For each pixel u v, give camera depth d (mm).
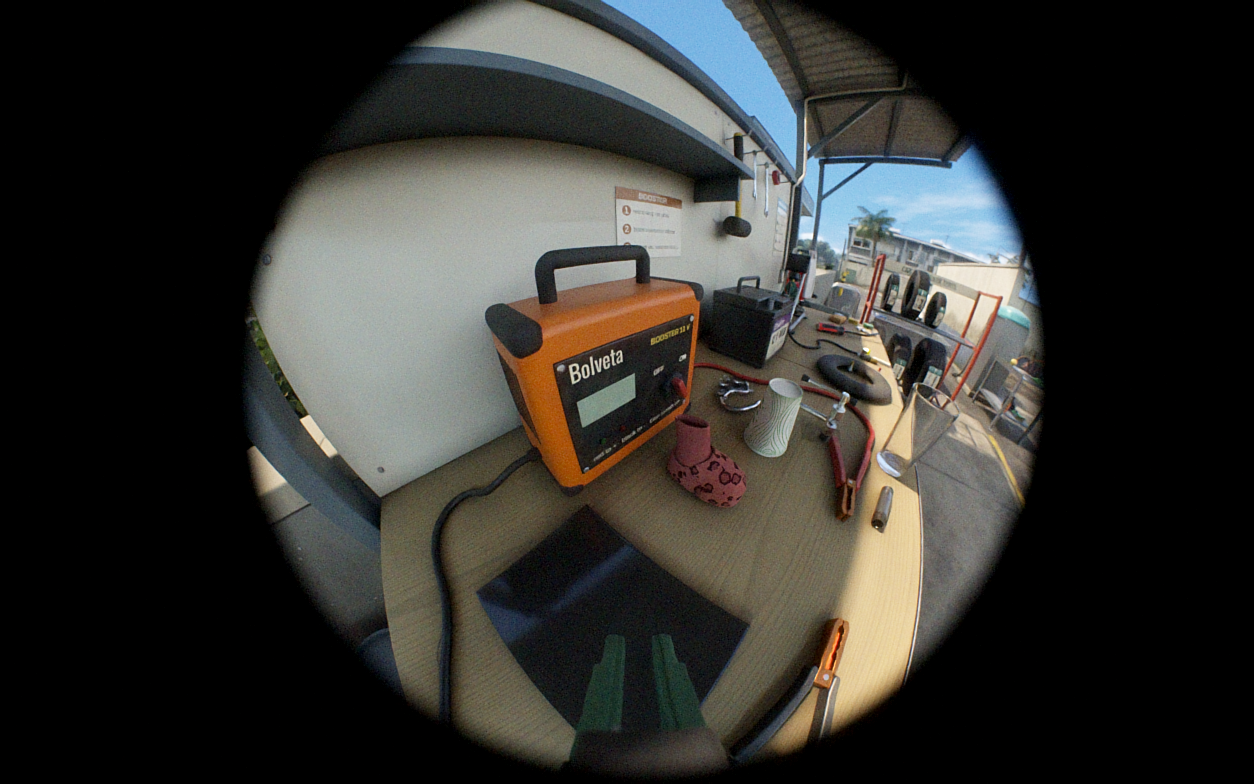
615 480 306
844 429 362
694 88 326
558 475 249
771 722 56
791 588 165
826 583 159
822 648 100
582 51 172
